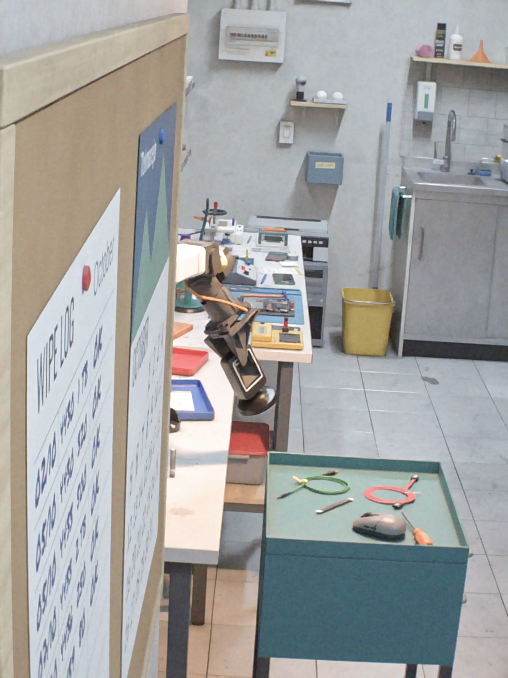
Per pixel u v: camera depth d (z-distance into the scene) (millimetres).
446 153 6839
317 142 6909
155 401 819
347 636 2445
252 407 2760
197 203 7008
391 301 6672
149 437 786
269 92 6844
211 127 6899
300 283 4598
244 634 3704
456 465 5158
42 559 383
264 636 2448
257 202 7000
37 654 380
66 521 433
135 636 757
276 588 2420
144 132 626
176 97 839
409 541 2482
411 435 5481
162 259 803
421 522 2576
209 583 4017
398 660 2457
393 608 2427
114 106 500
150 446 798
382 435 5462
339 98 6720
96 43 418
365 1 6707
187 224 7039
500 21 6716
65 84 360
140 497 742
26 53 325
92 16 481
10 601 321
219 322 2714
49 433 385
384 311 6552
